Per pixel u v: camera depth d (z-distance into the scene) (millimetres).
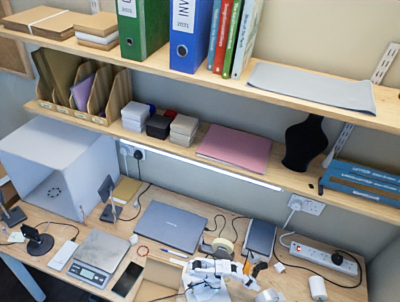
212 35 769
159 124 1041
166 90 1159
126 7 749
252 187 1342
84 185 1283
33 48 1266
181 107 1188
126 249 1235
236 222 1431
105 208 1409
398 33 769
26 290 1841
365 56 831
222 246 1225
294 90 776
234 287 1190
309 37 851
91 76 1139
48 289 1855
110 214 1385
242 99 1063
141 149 1434
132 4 739
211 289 1131
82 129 1306
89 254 1206
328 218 1297
